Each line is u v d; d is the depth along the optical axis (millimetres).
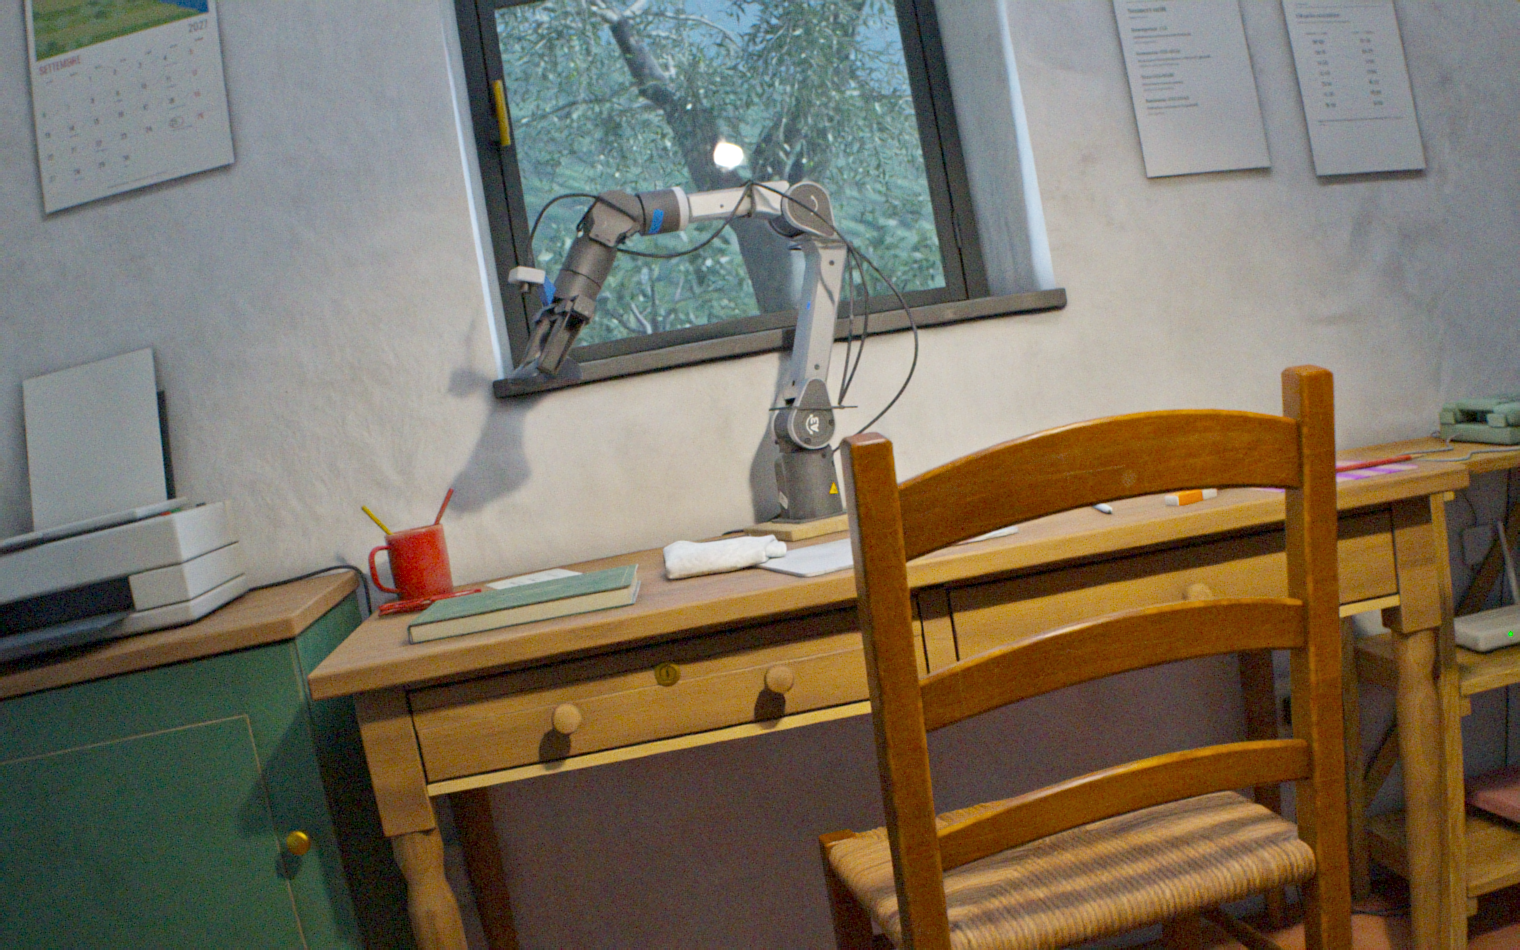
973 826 1240
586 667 1532
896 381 2106
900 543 1151
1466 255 2178
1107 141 2083
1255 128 2094
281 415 2009
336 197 1967
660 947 2203
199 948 1639
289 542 2039
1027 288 2240
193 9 1883
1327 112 2103
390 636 1648
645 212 1806
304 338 1995
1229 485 1196
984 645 1578
